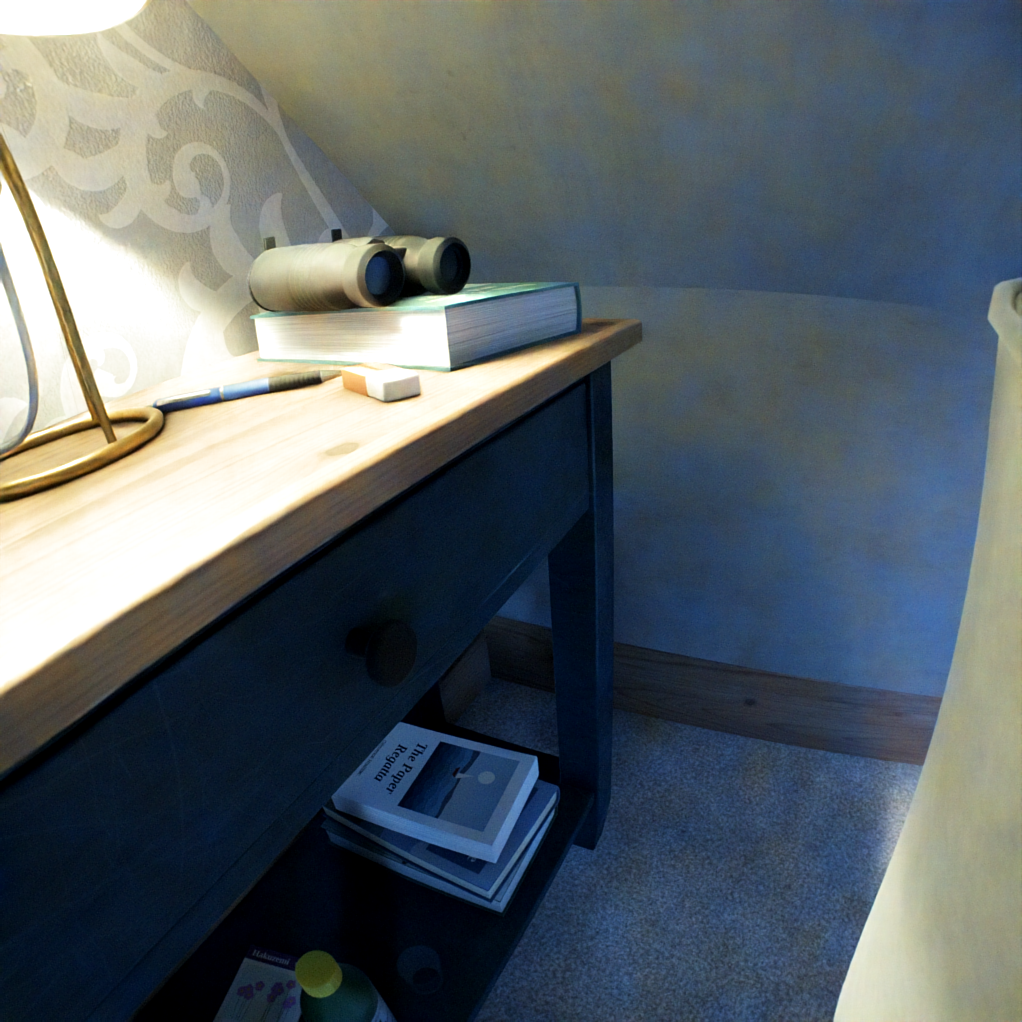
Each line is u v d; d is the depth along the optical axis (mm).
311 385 368
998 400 141
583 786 714
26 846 133
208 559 166
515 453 400
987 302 555
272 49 456
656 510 882
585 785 712
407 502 299
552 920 683
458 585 355
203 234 495
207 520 186
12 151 328
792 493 782
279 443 258
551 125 519
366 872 609
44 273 274
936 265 537
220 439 274
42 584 150
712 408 785
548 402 447
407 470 251
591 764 691
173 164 444
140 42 386
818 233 564
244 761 215
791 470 770
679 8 359
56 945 141
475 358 385
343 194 654
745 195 546
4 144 208
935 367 632
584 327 503
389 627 257
